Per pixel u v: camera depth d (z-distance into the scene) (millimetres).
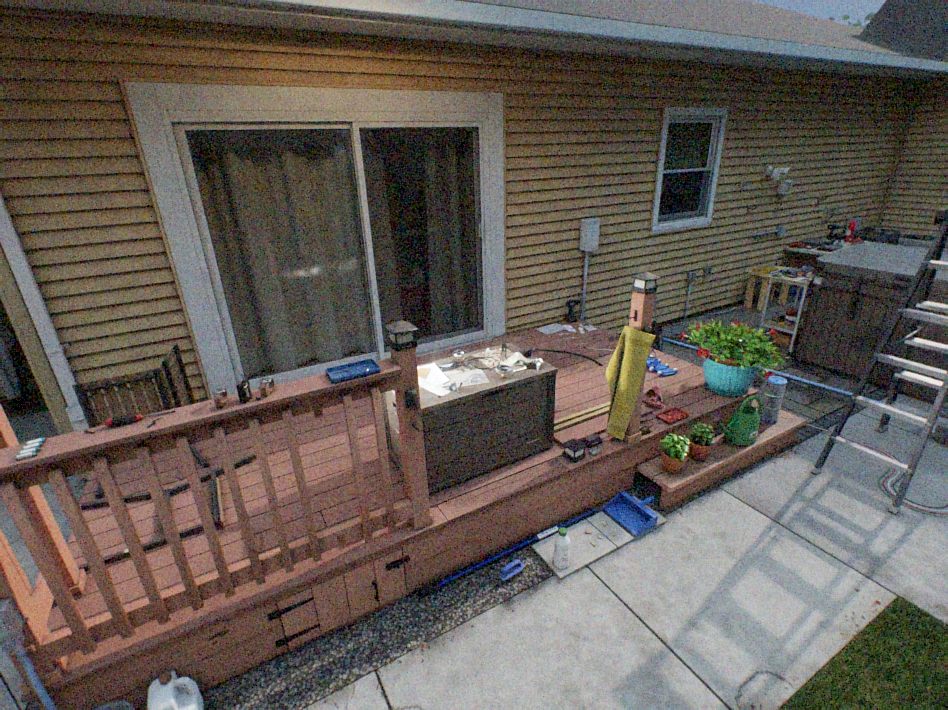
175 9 2701
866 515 2949
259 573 1989
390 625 2368
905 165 7658
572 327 5036
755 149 5948
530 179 4494
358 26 3189
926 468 3348
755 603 2411
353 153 3661
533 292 4929
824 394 4370
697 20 5018
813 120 6348
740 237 6355
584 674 2114
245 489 2734
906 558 2638
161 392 3031
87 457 1572
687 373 3936
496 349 3093
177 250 3267
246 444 3167
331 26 3165
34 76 2678
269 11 2778
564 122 4471
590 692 2043
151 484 1665
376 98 3580
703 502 3104
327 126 3512
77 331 3154
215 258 3429
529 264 4788
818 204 7058
